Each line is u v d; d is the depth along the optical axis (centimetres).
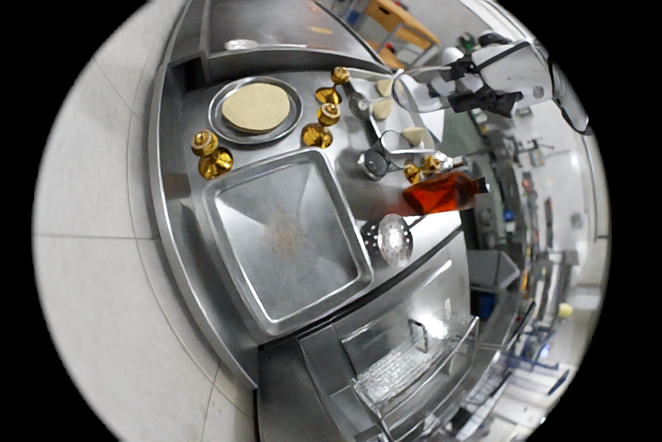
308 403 15.4
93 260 5.1
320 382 23.2
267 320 29.0
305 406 14.9
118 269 8.1
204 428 6.6
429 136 42.3
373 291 40.8
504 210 281.6
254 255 29.4
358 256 34.1
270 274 30.2
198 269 19.5
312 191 33.3
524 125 156.2
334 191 32.3
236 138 28.7
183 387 8.8
